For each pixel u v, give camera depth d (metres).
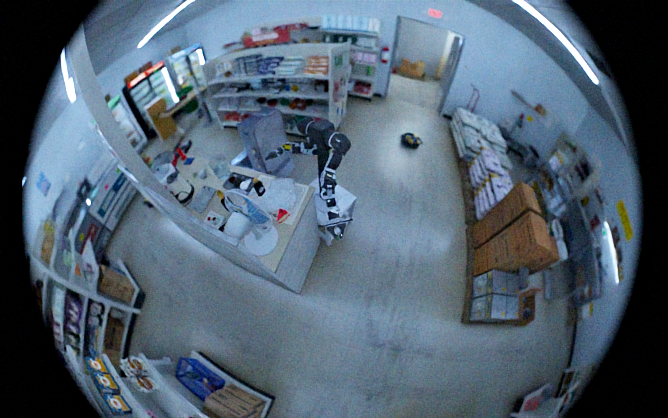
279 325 1.469
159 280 1.540
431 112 3.741
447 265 1.788
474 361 1.117
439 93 3.685
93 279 0.591
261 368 1.205
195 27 2.710
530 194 1.034
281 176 2.361
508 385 0.734
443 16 1.749
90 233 1.156
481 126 2.501
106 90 1.318
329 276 1.755
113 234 1.767
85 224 1.031
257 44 1.943
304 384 1.149
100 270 0.785
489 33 1.502
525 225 0.974
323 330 1.463
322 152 1.185
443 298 1.587
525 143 2.849
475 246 1.723
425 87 4.854
